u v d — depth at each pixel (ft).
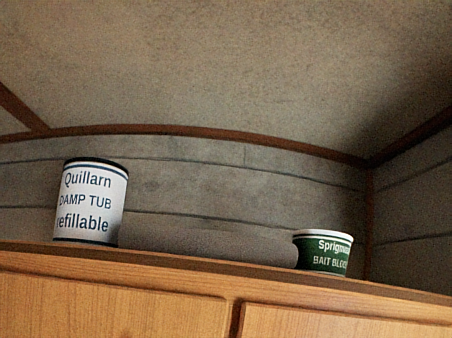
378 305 1.042
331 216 2.319
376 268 2.140
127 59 1.436
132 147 2.502
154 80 1.676
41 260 1.213
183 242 1.309
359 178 2.248
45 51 1.290
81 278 1.193
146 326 1.105
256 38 1.097
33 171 2.639
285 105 1.720
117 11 0.987
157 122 2.349
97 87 1.785
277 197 2.375
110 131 2.437
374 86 1.147
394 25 0.621
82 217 1.373
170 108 2.070
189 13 0.986
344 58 1.026
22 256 1.224
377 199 2.123
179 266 1.033
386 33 0.699
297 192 2.347
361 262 2.305
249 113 1.960
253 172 2.386
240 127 2.229
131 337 1.115
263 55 1.231
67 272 1.200
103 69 1.549
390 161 1.848
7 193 2.691
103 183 1.391
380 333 0.987
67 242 1.383
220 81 1.596
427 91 0.928
